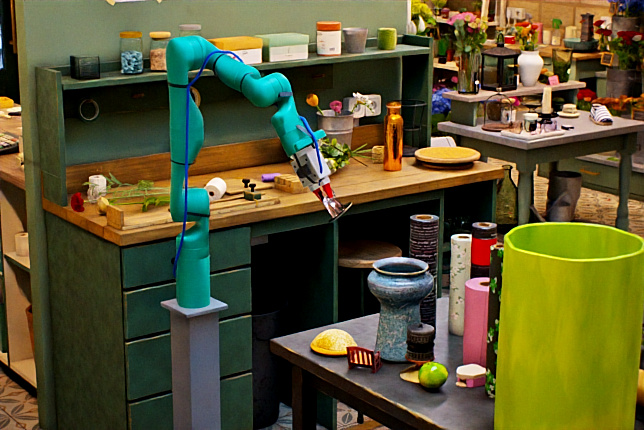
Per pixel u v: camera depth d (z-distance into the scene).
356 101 5.036
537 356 2.279
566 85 6.766
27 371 4.926
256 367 4.529
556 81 6.778
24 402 4.878
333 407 4.560
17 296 4.974
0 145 5.009
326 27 4.735
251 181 4.515
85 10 4.335
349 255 4.628
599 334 2.237
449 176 4.625
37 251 4.418
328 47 4.753
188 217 3.394
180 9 4.544
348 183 4.529
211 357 3.509
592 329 2.233
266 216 4.179
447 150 4.849
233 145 4.747
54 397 4.574
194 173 4.675
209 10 4.613
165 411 4.119
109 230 3.938
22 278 4.970
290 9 4.815
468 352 2.809
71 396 4.421
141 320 3.995
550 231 2.451
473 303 2.771
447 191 5.018
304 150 3.077
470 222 4.930
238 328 4.218
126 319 3.965
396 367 2.825
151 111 4.562
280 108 3.116
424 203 4.731
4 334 5.107
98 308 4.118
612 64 8.675
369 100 4.804
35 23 4.241
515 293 2.290
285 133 3.074
